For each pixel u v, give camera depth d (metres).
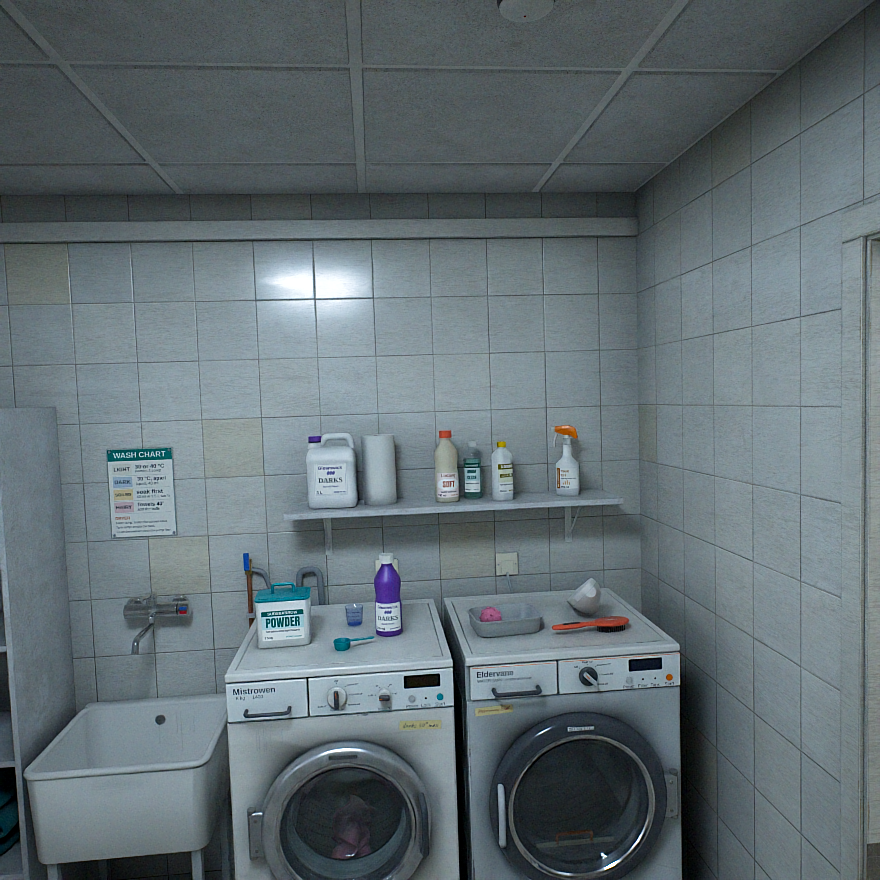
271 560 2.426
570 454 2.377
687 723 2.216
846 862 1.453
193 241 2.339
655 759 1.889
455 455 2.309
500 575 2.509
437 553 2.482
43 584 2.189
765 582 1.737
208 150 1.922
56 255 2.299
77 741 2.258
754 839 1.838
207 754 2.008
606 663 1.896
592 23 1.330
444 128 1.822
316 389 2.407
